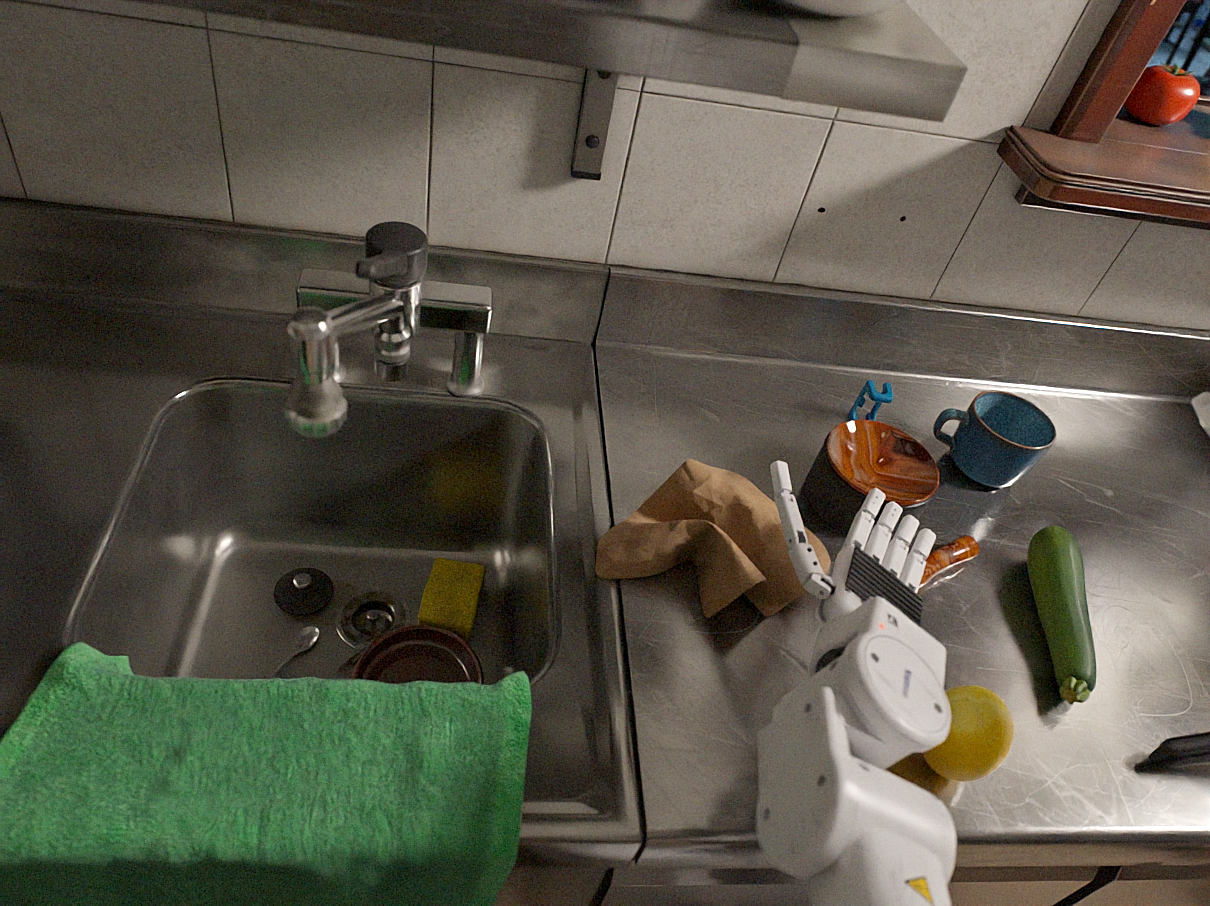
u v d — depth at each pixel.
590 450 0.919
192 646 0.945
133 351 0.917
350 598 1.033
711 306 1.023
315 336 0.565
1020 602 0.868
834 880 0.493
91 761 0.608
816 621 0.807
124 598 0.792
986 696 0.665
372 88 0.832
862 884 0.478
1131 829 0.709
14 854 0.557
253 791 0.609
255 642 0.971
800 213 0.961
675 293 1.006
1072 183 0.840
